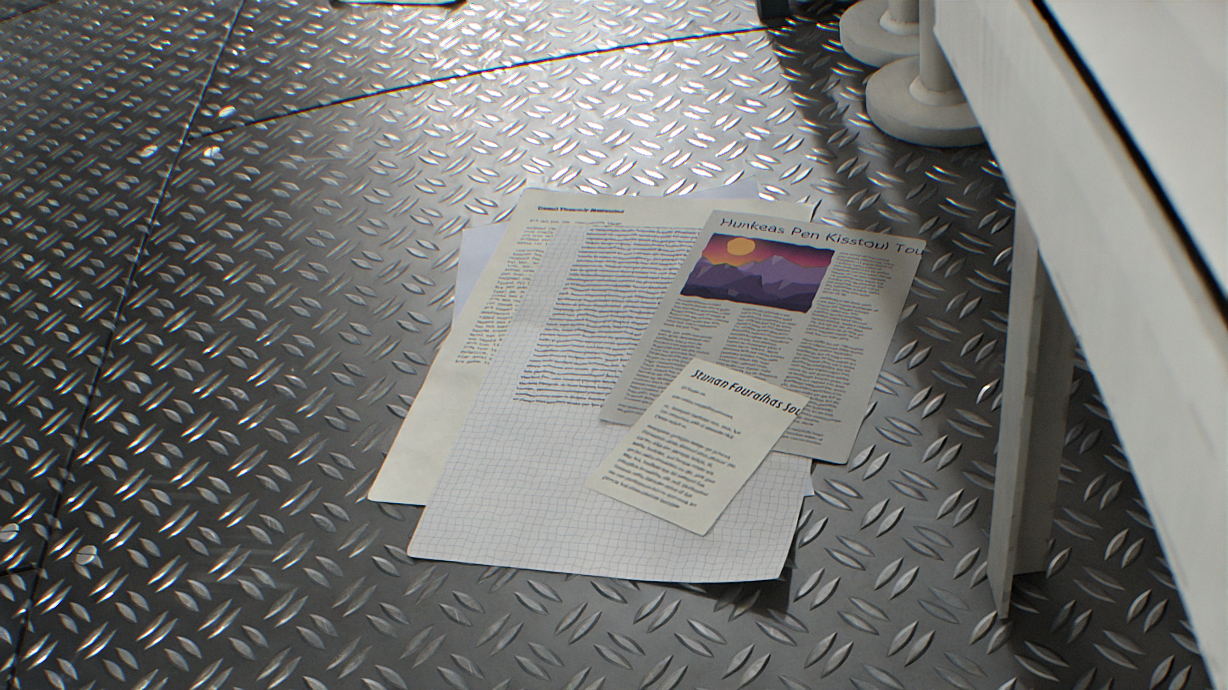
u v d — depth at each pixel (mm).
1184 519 265
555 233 852
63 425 808
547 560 688
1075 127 276
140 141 1026
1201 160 230
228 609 695
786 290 792
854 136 890
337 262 867
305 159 958
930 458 703
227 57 1099
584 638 657
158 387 815
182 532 733
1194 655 616
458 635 667
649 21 1025
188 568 716
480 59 1018
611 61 989
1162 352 260
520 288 821
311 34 1098
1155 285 246
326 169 944
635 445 727
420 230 876
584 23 1036
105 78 1124
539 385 763
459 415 758
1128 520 667
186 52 1124
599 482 714
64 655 690
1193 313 228
